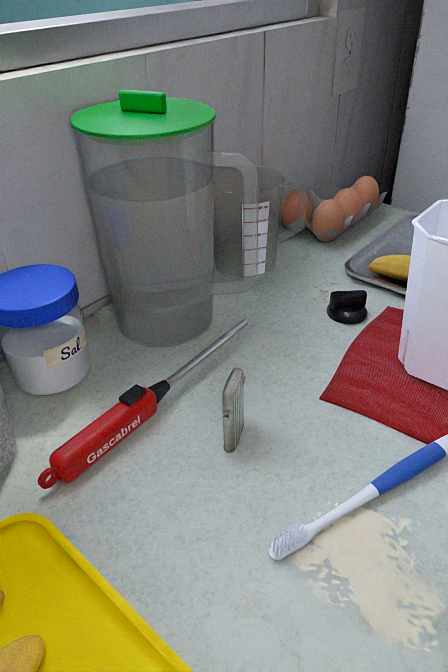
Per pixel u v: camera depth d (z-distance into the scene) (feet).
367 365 1.715
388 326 1.884
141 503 1.319
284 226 2.517
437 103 2.746
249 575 1.164
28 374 1.577
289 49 2.350
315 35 2.454
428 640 1.050
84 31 1.701
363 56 2.834
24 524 1.244
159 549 1.218
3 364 1.769
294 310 1.997
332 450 1.445
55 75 1.578
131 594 1.135
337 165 3.049
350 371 1.692
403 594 1.123
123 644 1.043
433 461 1.368
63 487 1.363
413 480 1.361
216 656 1.033
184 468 1.405
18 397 1.638
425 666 1.013
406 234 2.467
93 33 1.727
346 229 2.402
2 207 1.603
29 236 1.709
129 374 1.716
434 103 2.756
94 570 1.138
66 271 1.596
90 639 1.052
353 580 1.149
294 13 2.437
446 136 2.791
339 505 1.277
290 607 1.107
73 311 1.961
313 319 1.947
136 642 1.040
